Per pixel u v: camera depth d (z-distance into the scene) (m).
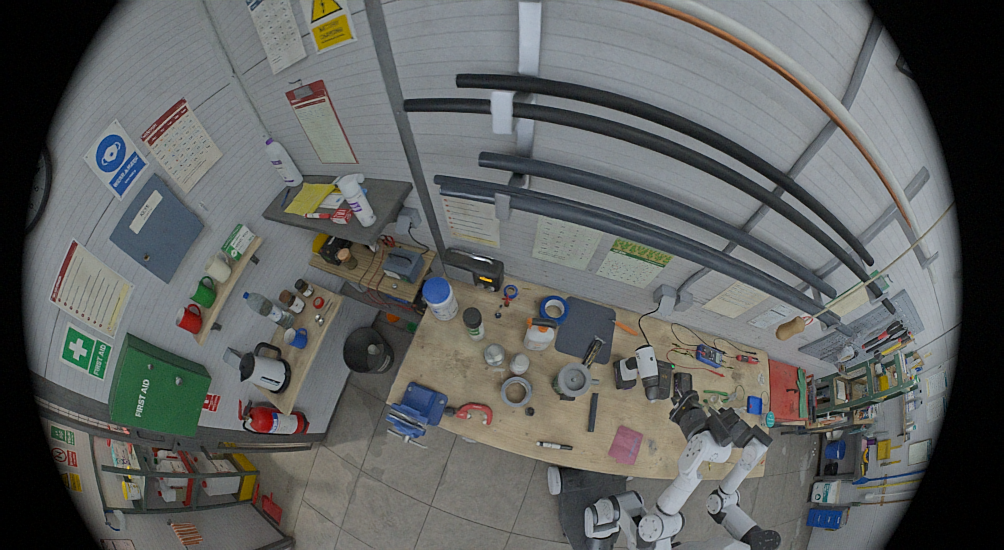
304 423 1.099
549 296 1.007
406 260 1.021
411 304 1.394
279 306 1.015
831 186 0.200
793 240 0.373
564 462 0.739
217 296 0.587
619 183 0.483
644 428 0.769
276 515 1.077
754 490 0.987
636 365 0.745
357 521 1.186
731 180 0.245
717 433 0.386
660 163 0.444
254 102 0.528
